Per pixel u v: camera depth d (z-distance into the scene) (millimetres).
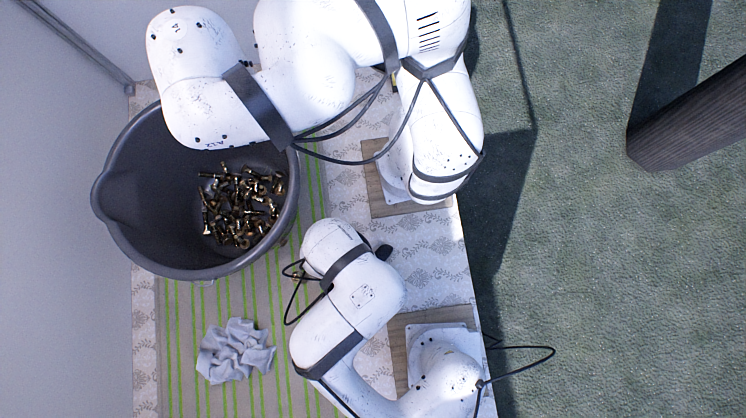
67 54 778
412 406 535
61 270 687
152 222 739
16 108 644
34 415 597
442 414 521
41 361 622
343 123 932
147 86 968
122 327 821
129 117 953
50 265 666
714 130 1256
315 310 483
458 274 852
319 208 891
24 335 600
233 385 820
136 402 820
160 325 850
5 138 617
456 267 855
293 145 373
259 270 867
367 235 876
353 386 485
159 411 814
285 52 316
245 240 861
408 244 869
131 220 694
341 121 933
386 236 874
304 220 886
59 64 753
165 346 840
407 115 408
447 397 526
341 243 492
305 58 313
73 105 774
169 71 319
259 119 316
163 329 848
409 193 590
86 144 794
